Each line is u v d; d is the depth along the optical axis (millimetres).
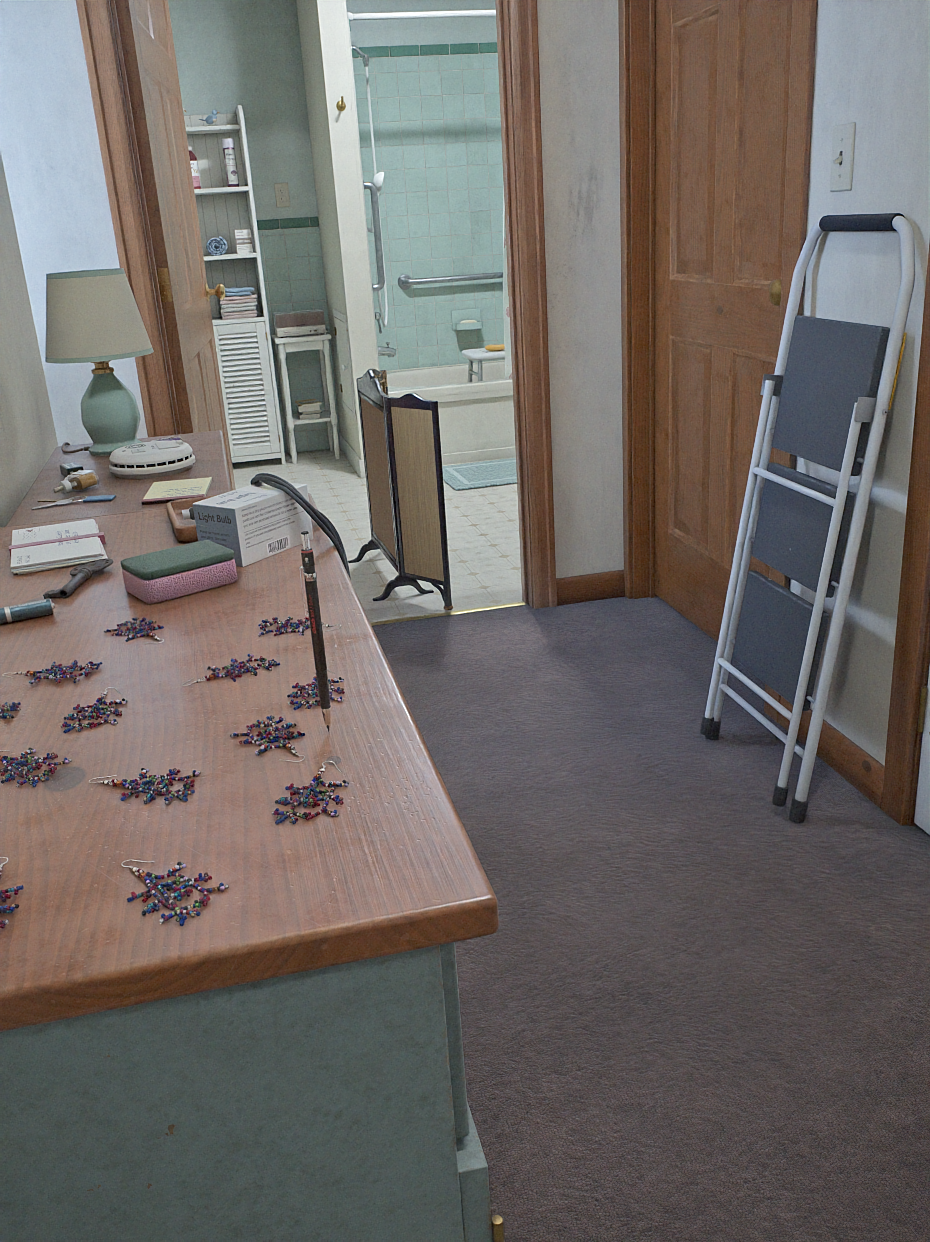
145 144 2809
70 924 551
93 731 767
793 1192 1335
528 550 3316
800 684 2050
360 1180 611
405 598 3521
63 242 2732
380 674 831
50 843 627
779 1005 1645
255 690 817
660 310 3043
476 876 569
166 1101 563
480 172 5653
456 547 4029
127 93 2692
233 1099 573
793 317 2158
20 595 1075
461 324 5795
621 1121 1455
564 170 2951
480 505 4591
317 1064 577
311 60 4962
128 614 1001
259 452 5580
